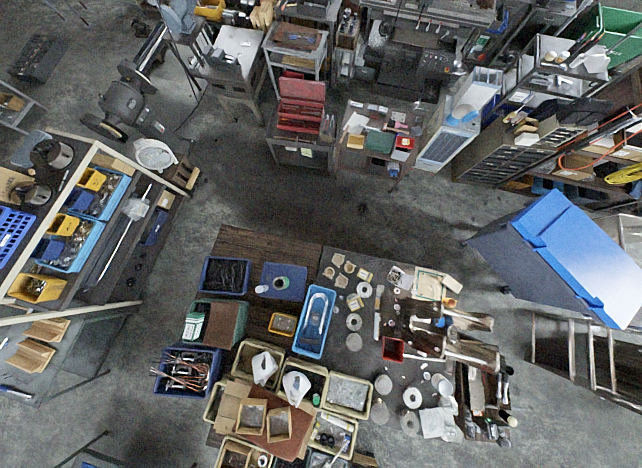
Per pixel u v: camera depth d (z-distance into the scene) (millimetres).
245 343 1794
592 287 1626
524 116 2133
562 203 1873
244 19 2748
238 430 1516
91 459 2009
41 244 1788
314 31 2564
